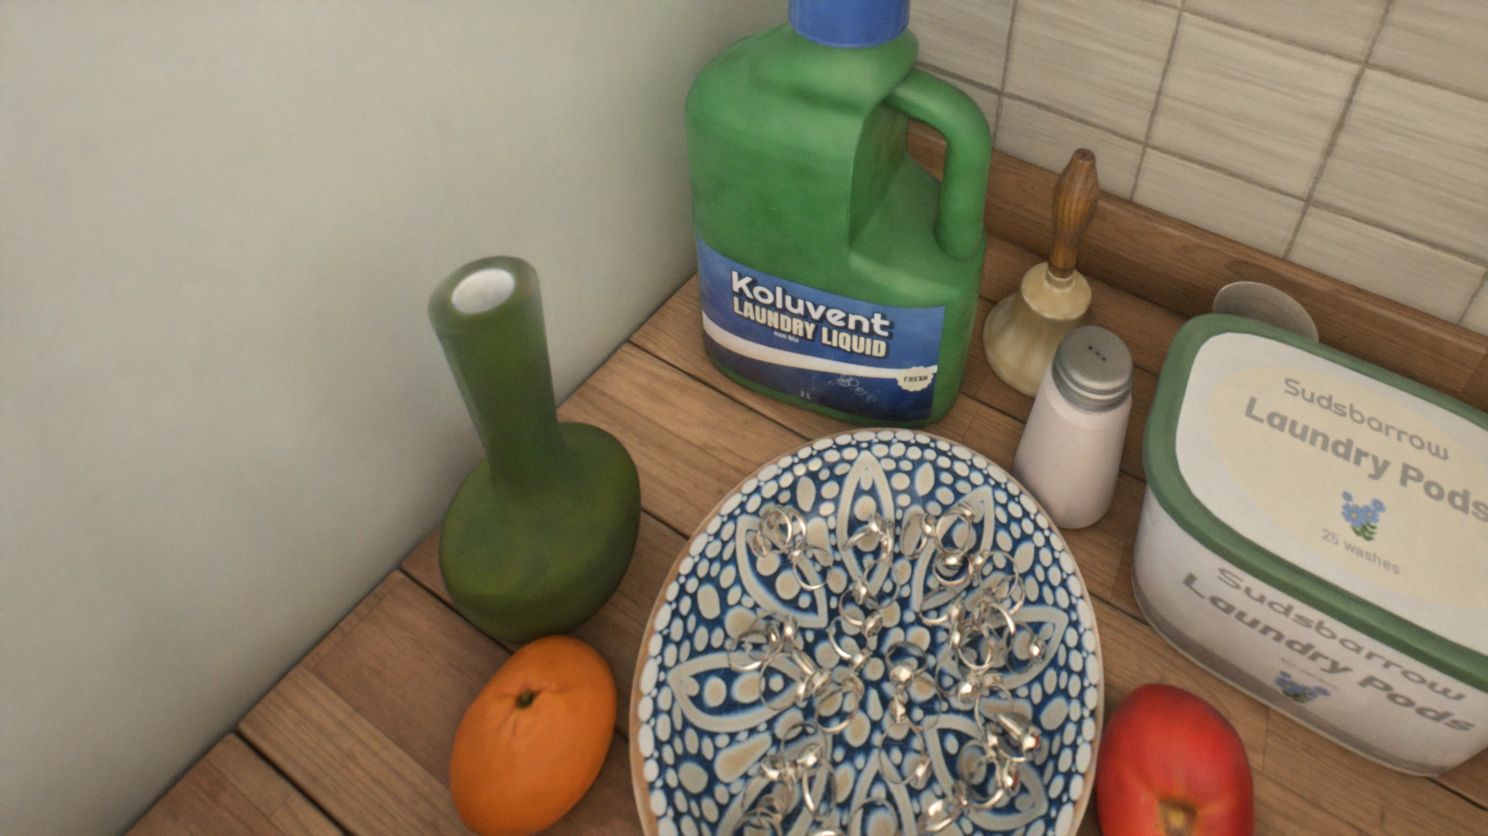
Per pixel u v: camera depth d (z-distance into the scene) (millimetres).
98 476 265
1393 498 356
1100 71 527
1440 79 439
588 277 460
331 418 337
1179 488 348
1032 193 578
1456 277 482
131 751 301
